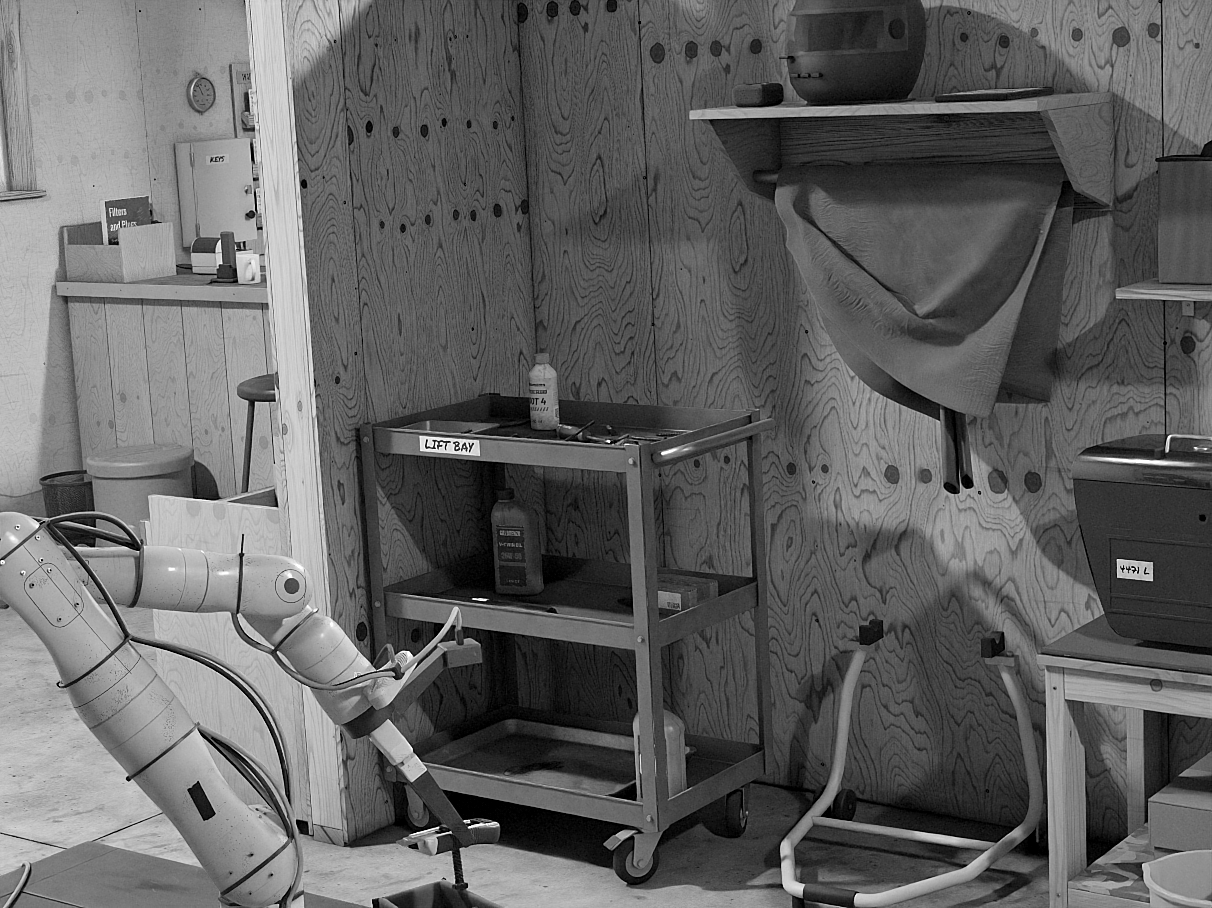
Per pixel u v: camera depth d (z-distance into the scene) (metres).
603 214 5.286
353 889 4.783
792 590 5.159
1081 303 4.636
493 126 5.286
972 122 4.687
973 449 4.834
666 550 5.344
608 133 5.240
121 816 5.320
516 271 5.387
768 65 4.965
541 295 5.431
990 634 4.786
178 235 8.732
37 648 6.885
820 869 4.760
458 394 5.242
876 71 4.518
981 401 4.562
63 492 8.164
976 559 4.874
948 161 4.733
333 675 2.615
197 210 8.672
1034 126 4.609
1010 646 4.862
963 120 4.698
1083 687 4.266
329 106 4.841
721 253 5.117
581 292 5.361
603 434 4.985
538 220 5.398
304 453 4.905
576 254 5.350
